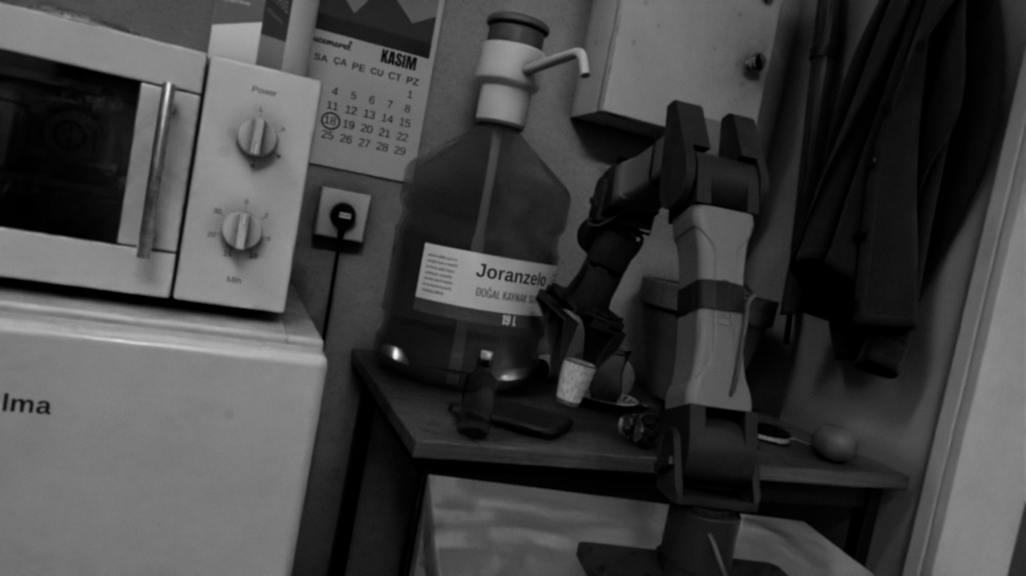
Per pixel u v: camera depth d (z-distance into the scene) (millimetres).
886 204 1068
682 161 729
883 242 1065
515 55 1128
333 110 1244
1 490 640
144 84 737
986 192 1097
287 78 782
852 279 1079
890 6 1126
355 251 1291
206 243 775
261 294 801
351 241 1287
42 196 726
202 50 1168
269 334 763
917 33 1067
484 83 1159
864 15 1374
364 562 1372
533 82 1150
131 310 746
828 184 1150
